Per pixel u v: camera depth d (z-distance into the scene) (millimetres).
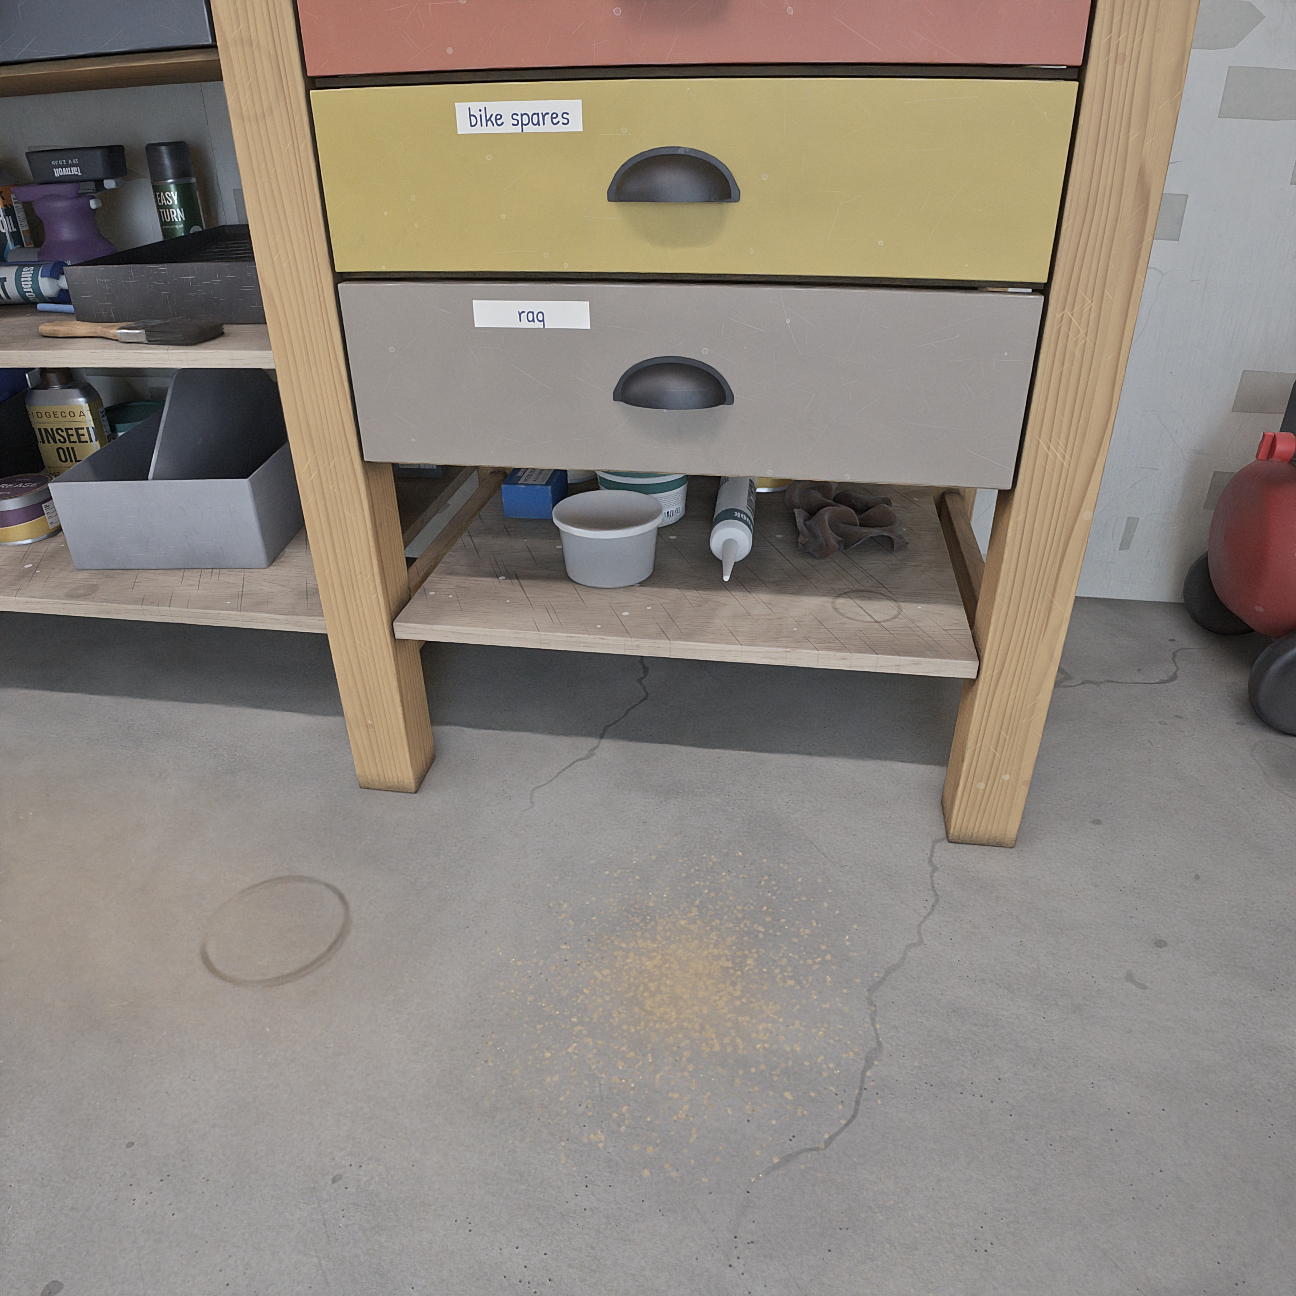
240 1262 640
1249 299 1239
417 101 723
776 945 890
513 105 715
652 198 710
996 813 977
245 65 727
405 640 1027
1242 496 1161
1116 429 1354
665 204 735
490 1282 630
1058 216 709
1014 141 675
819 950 883
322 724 1212
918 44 654
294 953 885
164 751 1163
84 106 1342
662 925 913
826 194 714
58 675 1321
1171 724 1187
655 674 1306
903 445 802
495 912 930
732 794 1083
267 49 719
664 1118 738
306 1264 639
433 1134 727
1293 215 1180
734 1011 825
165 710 1242
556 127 718
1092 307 723
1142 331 1283
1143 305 1266
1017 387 763
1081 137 667
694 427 822
